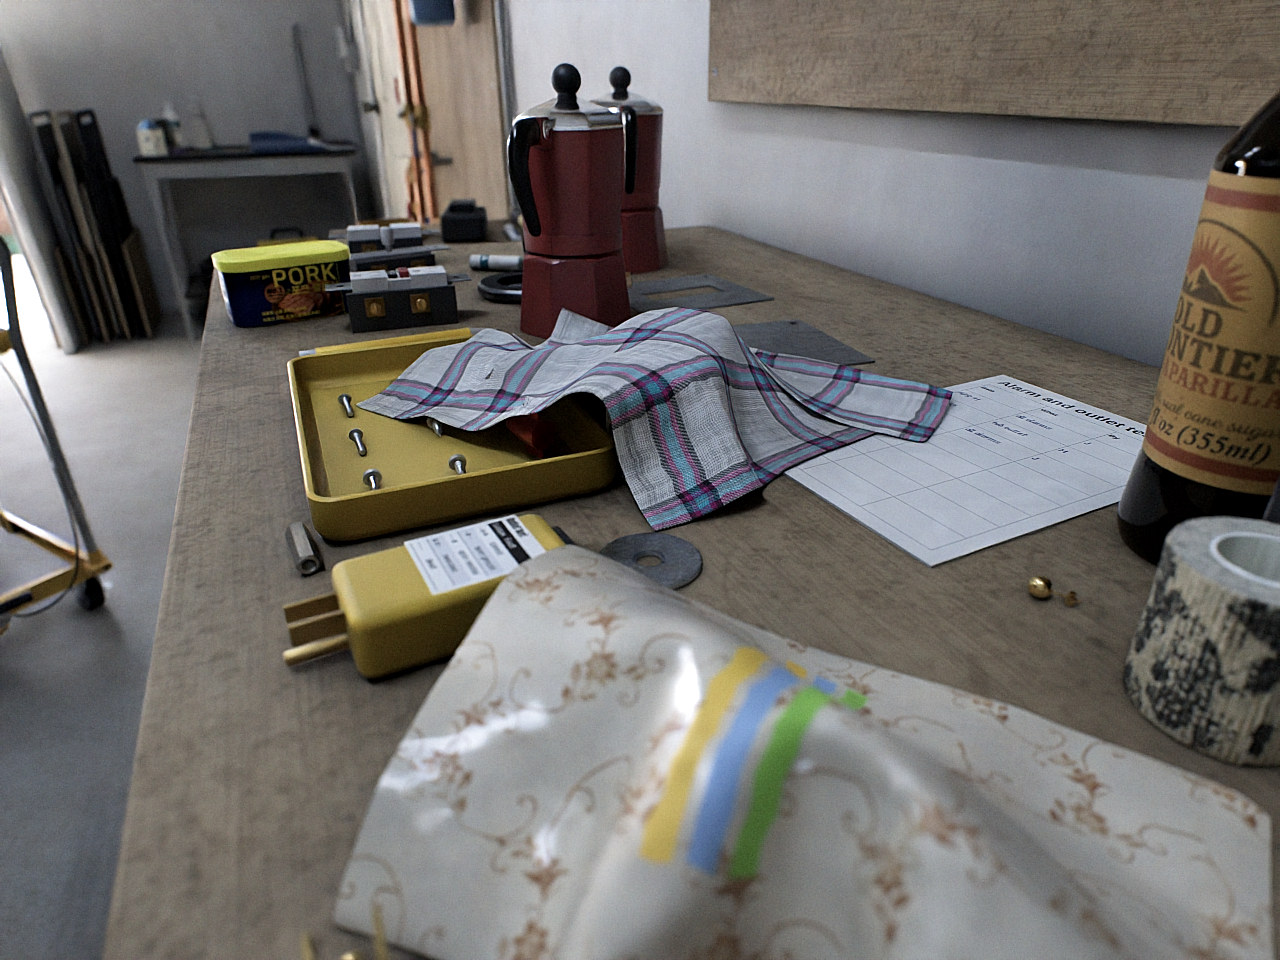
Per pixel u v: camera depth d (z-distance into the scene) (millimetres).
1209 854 191
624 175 705
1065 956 136
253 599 292
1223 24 430
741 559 314
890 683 243
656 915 148
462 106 2018
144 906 184
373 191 4200
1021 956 135
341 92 4091
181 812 208
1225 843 194
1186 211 485
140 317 3751
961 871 142
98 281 3709
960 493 360
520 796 189
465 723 201
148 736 232
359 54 3717
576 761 192
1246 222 252
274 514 349
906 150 686
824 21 720
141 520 2208
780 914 160
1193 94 450
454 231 1454
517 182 497
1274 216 245
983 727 223
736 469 346
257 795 212
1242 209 253
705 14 937
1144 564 309
